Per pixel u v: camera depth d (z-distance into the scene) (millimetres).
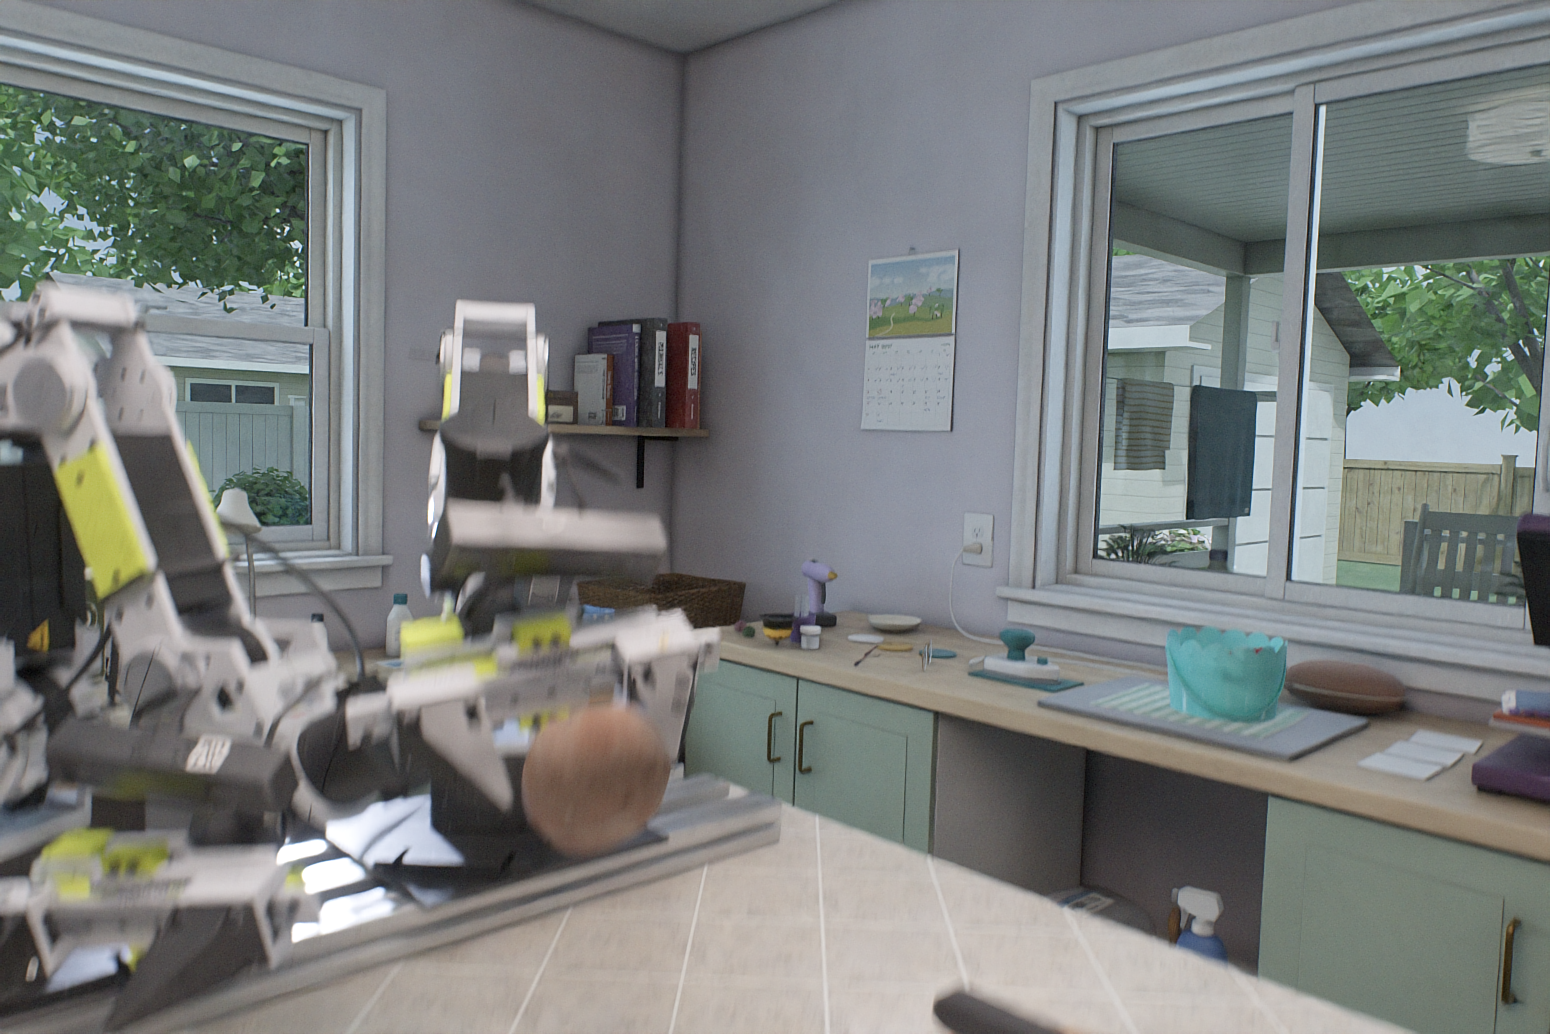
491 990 804
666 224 3398
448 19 2869
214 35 2490
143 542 664
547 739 510
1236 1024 789
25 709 698
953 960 872
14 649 706
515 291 3055
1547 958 1394
